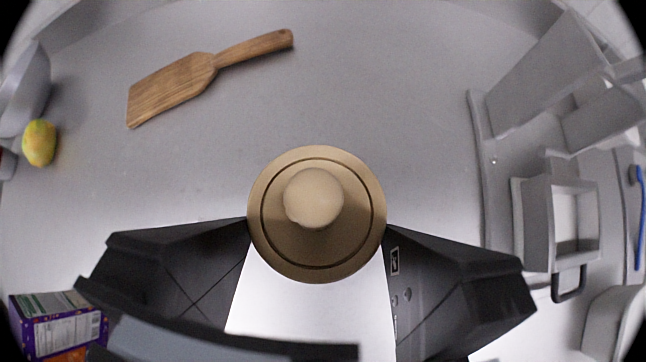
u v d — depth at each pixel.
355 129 0.233
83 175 0.219
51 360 0.078
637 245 0.188
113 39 0.282
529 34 0.297
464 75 0.256
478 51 0.269
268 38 0.236
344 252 0.125
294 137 0.231
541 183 0.166
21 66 0.192
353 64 0.253
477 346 0.057
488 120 0.227
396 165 0.225
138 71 0.256
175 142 0.229
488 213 0.206
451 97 0.246
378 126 0.235
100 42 0.284
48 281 0.179
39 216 0.202
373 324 0.191
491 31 0.285
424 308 0.071
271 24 0.270
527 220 0.183
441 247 0.075
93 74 0.262
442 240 0.088
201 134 0.231
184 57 0.245
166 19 0.284
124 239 0.055
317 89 0.244
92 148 0.228
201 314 0.074
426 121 0.237
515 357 0.173
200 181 0.219
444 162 0.227
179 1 0.296
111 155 0.226
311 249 0.125
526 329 0.182
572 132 0.212
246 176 0.221
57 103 0.252
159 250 0.054
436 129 0.235
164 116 0.237
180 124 0.234
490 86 0.254
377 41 0.264
